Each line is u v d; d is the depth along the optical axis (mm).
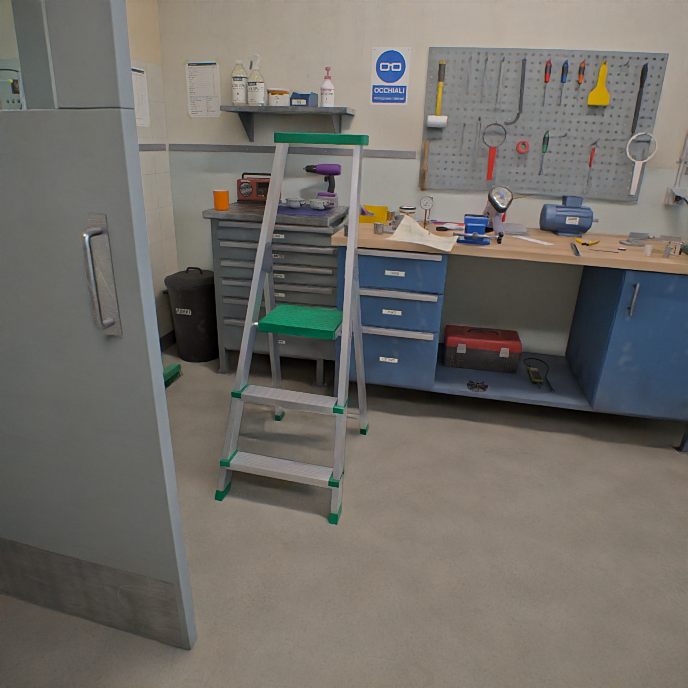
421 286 2266
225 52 2720
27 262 978
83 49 795
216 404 2603
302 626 1420
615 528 1824
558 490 2028
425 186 2708
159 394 1044
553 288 2805
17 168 906
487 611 1482
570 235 2476
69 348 1033
